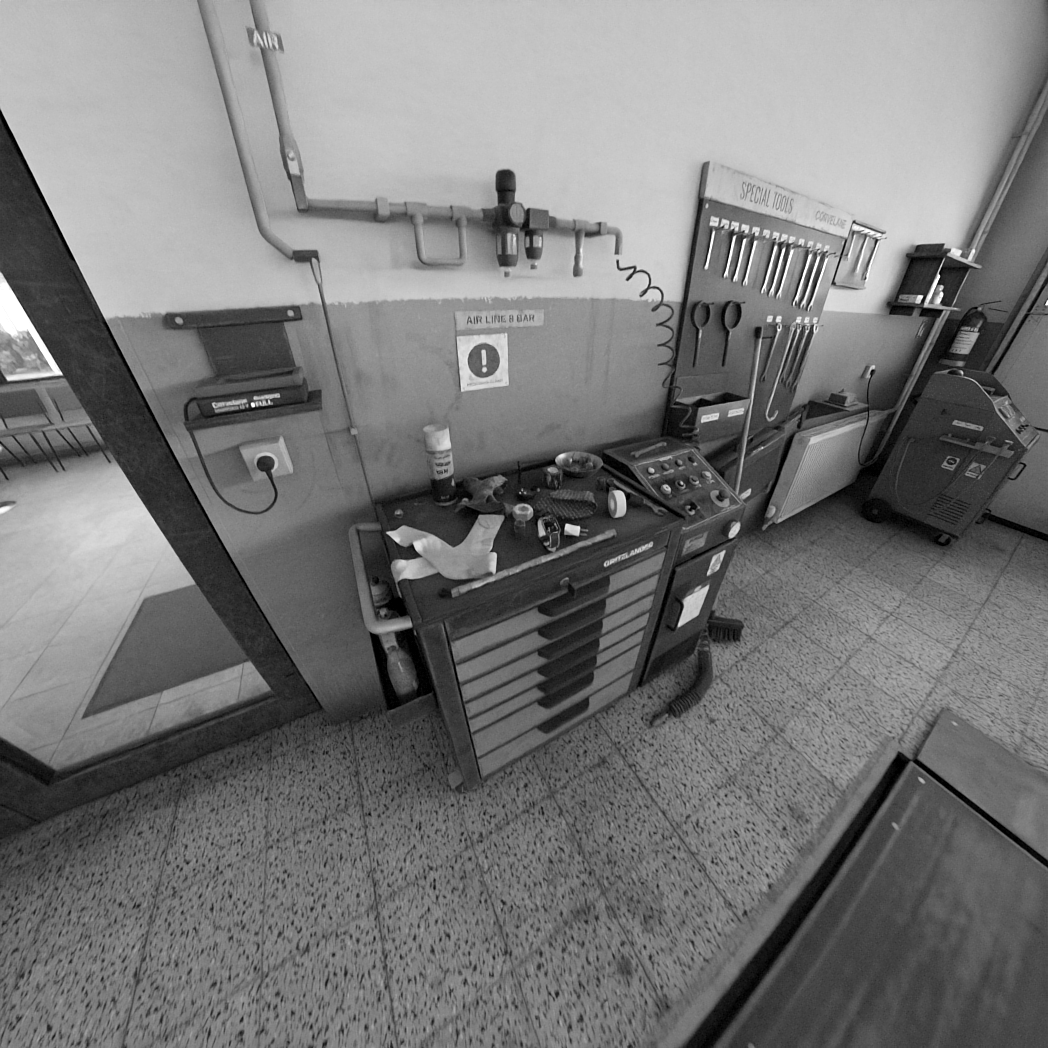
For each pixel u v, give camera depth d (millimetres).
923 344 2740
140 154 519
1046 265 2088
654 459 1226
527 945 856
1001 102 1731
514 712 942
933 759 1198
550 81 751
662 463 1222
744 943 850
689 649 1528
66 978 754
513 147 782
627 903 928
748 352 1540
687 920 894
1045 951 783
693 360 1354
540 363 1088
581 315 1080
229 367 708
